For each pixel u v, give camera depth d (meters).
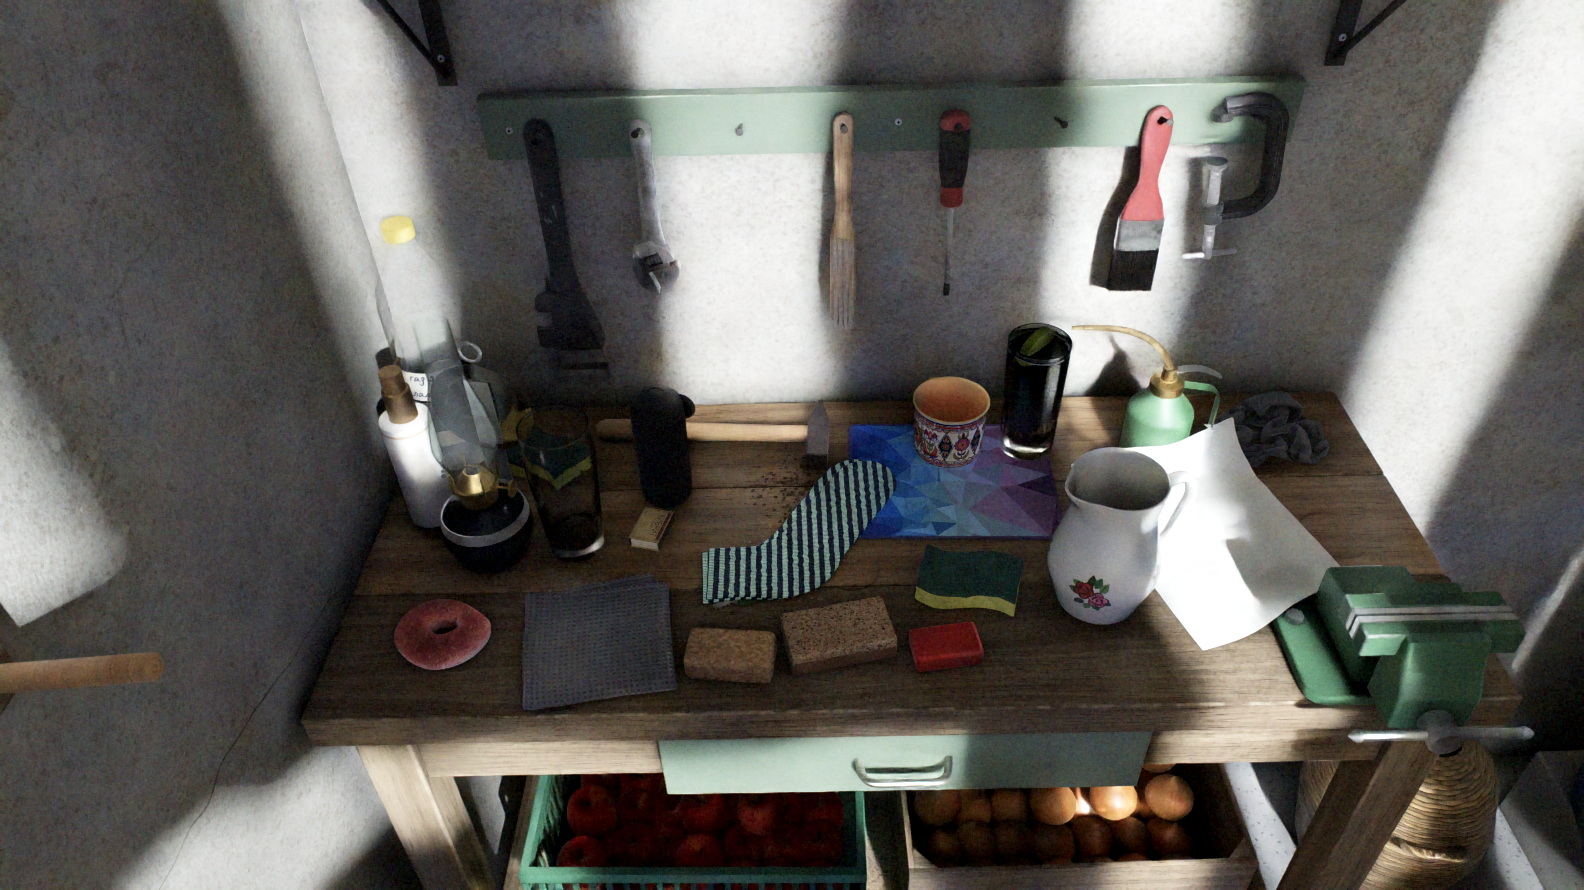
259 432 1.056
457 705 1.103
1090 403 1.454
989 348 1.434
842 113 1.183
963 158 1.191
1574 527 1.651
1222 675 1.112
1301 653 1.113
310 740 1.149
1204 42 1.180
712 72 1.197
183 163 0.936
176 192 0.925
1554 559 1.695
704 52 1.183
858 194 1.292
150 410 0.882
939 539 1.268
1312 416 1.424
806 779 1.199
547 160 1.202
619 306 1.389
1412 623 0.996
